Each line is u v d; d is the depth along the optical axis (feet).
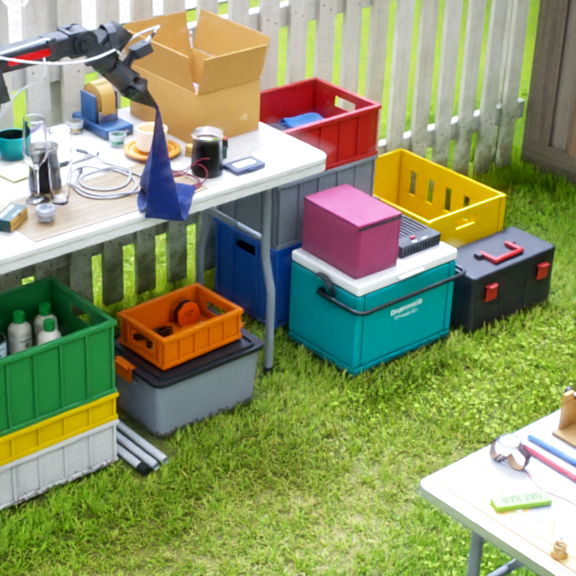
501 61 17.186
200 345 12.887
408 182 16.408
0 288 13.719
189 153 12.454
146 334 12.673
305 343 14.248
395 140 16.509
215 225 15.192
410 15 15.868
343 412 13.254
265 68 14.787
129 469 12.464
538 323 14.743
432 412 13.248
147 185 11.509
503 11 16.855
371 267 13.544
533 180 17.836
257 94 12.895
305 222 13.852
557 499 8.839
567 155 17.607
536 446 9.335
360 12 15.354
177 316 13.244
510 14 17.280
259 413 13.214
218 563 11.391
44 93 13.155
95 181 11.968
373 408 13.253
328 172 14.179
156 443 12.819
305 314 14.112
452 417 13.310
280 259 14.258
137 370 12.702
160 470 12.463
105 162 12.293
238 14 14.276
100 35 10.906
